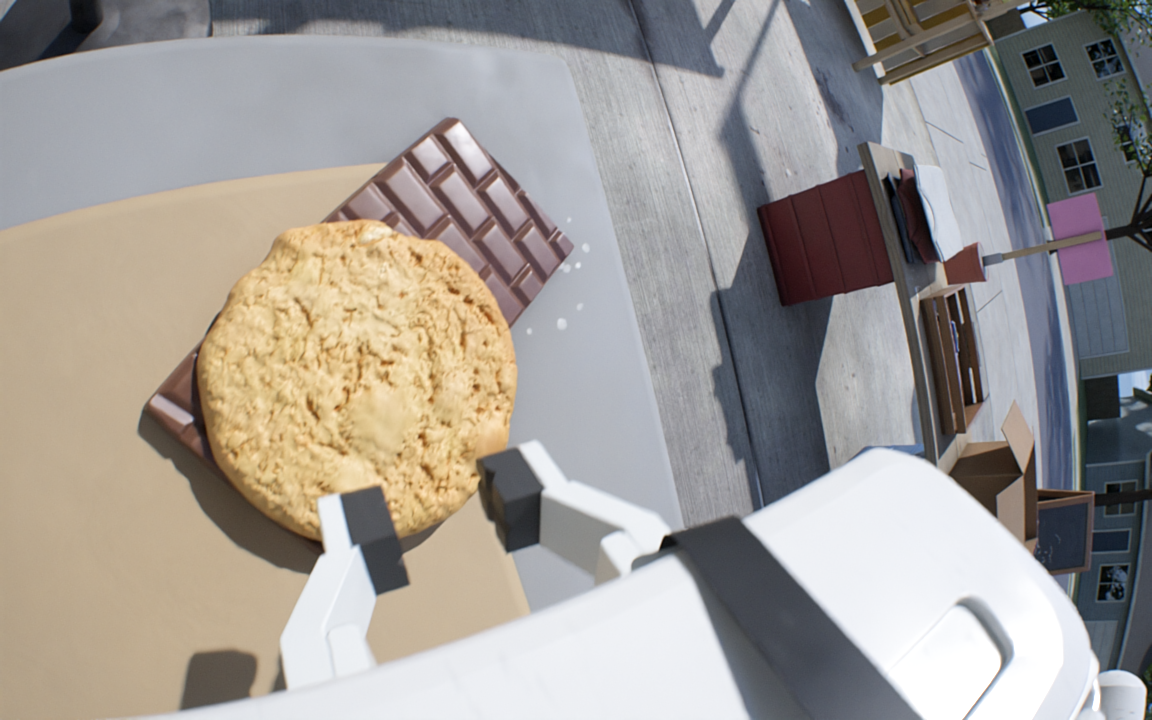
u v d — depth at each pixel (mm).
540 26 1219
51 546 103
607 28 1362
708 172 1514
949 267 2557
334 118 175
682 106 1495
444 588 175
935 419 1302
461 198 193
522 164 220
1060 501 2160
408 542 171
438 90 201
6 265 104
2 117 101
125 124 130
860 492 98
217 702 124
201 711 53
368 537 94
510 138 218
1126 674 252
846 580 80
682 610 76
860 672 60
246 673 132
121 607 113
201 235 144
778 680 65
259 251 155
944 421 1315
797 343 1666
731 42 1747
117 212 128
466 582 180
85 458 115
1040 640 63
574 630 72
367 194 171
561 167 232
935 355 1311
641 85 1402
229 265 149
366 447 149
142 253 132
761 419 1496
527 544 116
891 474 102
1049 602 70
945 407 1308
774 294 1622
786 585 76
